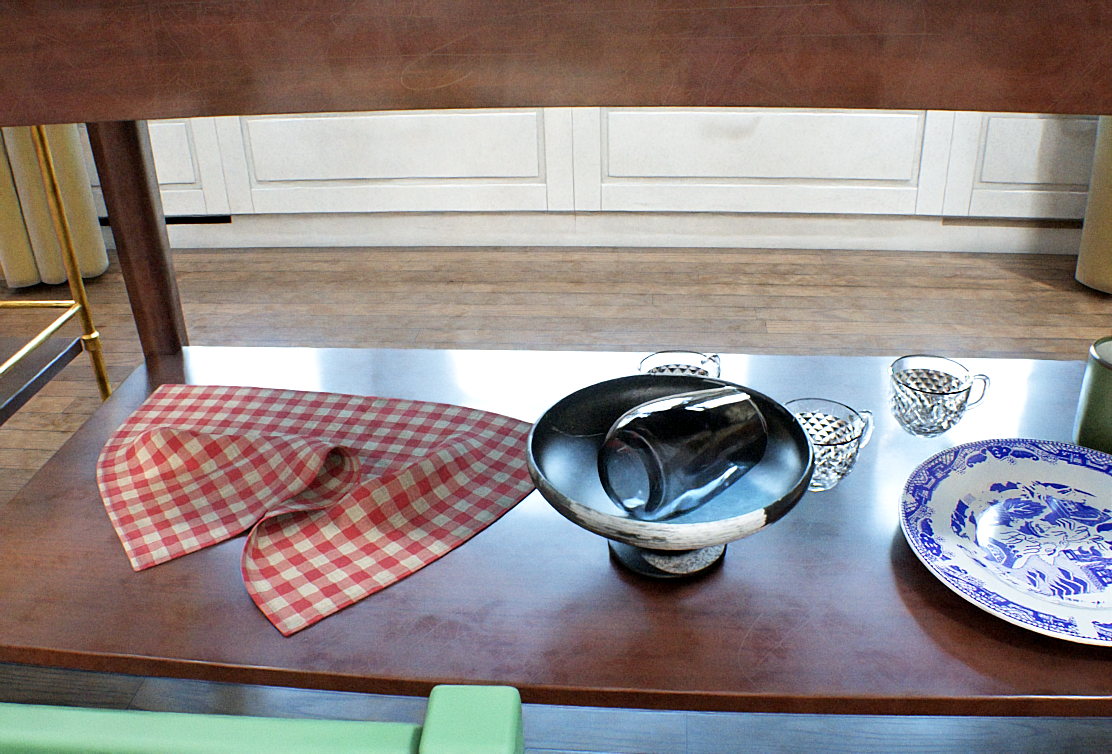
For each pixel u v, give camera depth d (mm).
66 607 734
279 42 458
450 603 733
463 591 745
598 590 742
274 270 2156
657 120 2047
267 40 458
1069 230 2084
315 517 821
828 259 2109
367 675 670
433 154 2128
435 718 300
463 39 450
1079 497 806
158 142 2169
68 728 309
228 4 451
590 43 446
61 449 942
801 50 438
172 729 309
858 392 994
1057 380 1002
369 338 1832
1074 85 432
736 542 787
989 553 750
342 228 2250
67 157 1967
